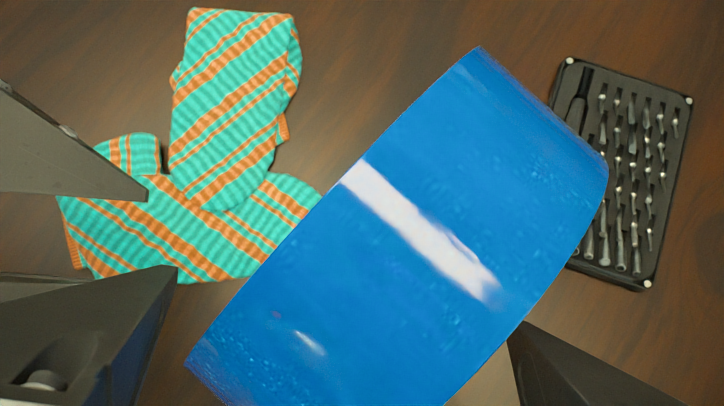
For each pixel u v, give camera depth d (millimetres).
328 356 123
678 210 341
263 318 125
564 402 117
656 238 322
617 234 316
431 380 120
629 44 369
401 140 124
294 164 344
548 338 140
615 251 318
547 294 327
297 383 128
